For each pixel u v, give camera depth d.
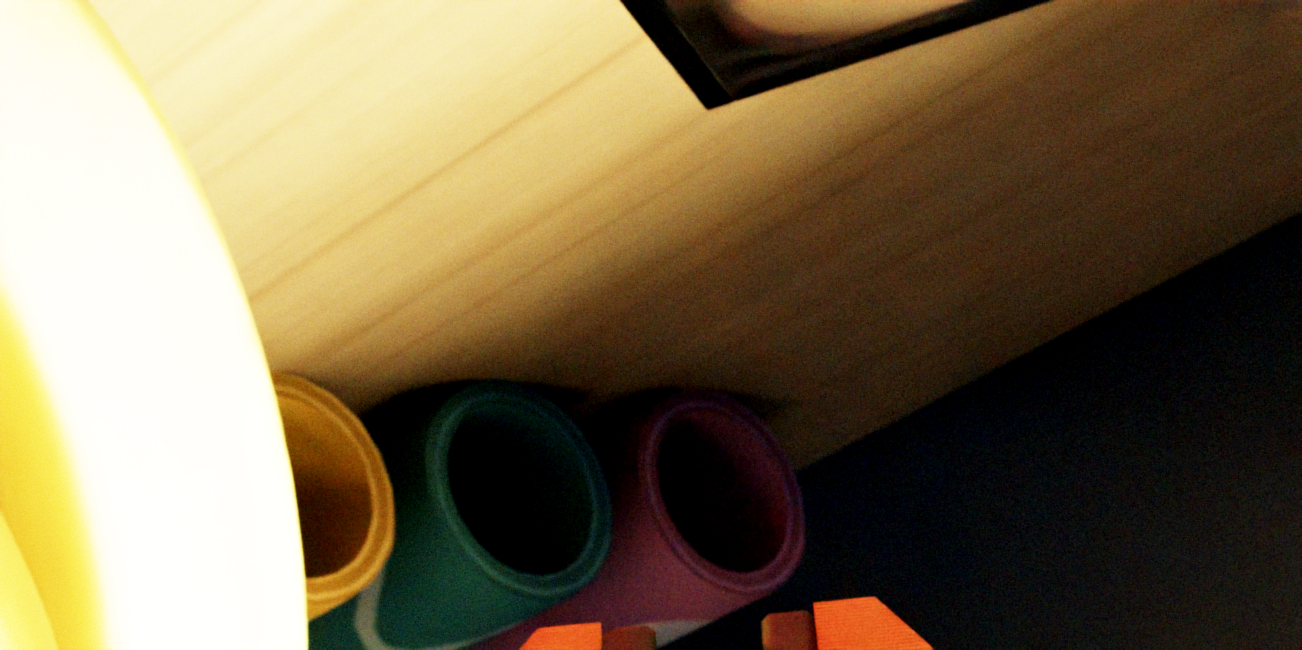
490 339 0.584
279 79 0.457
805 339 0.630
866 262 0.595
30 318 0.318
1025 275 0.626
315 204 0.504
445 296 0.557
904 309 0.627
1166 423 0.678
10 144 0.316
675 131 0.512
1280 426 0.659
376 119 0.479
